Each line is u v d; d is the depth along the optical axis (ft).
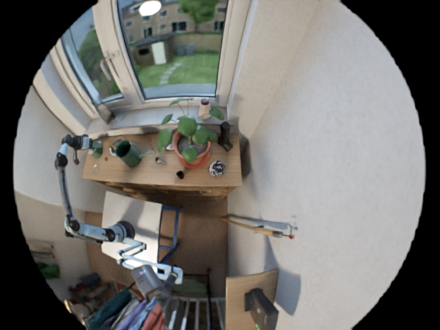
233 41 1.035
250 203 2.532
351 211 0.486
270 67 1.114
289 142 1.280
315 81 0.729
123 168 2.012
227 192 3.219
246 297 0.996
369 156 0.371
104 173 1.924
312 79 0.757
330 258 0.544
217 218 4.896
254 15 0.519
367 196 0.374
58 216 2.014
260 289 0.995
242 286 1.083
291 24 0.509
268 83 1.351
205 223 4.787
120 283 3.174
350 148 0.525
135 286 3.332
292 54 0.871
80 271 2.052
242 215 3.047
